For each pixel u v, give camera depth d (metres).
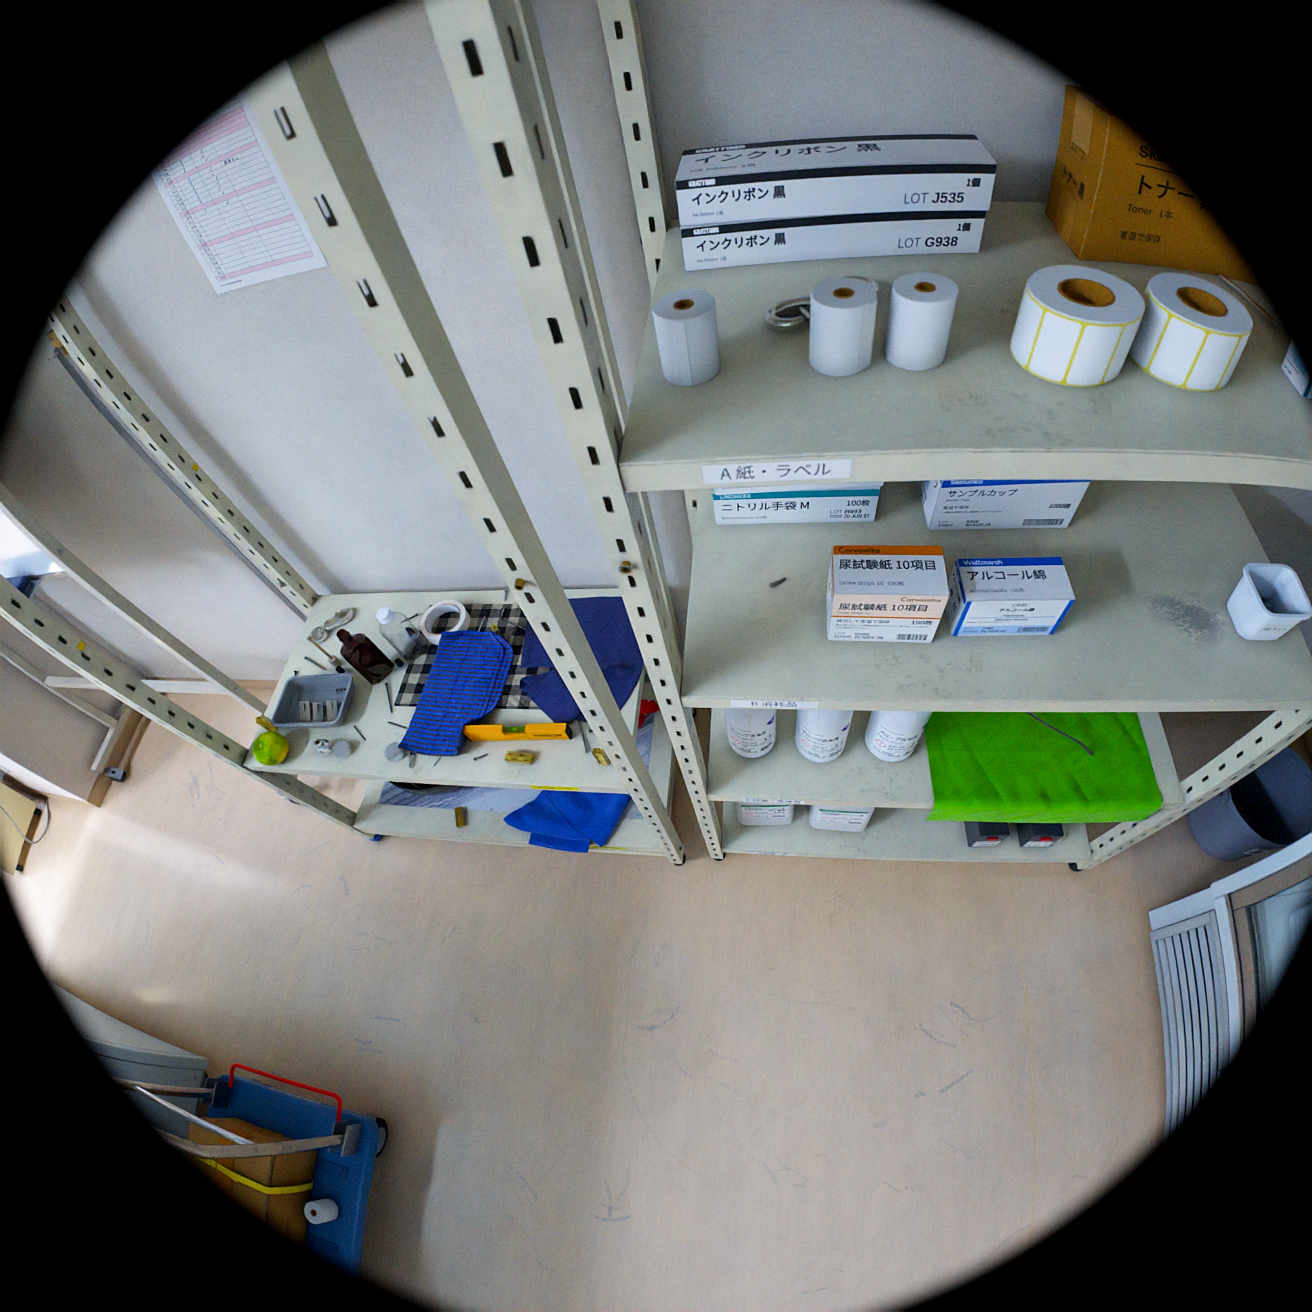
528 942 1.471
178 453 1.038
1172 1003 1.088
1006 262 0.546
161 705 1.017
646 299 0.802
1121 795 0.969
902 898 1.397
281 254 0.766
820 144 0.547
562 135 0.605
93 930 1.628
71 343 0.797
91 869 1.748
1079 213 0.518
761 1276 1.031
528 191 0.299
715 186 0.540
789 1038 1.277
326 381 0.952
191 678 2.045
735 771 1.108
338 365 0.924
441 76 0.581
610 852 1.468
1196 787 0.916
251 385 0.964
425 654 1.277
